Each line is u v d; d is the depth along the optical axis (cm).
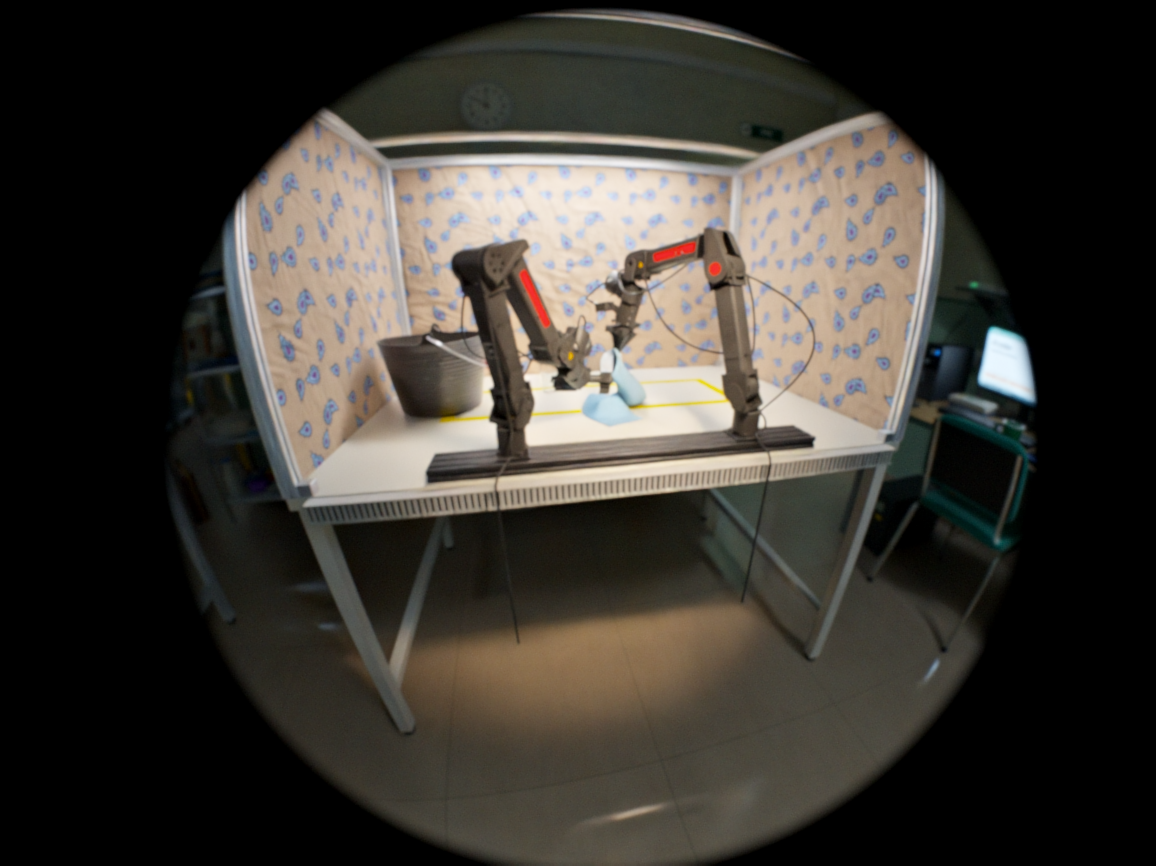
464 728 106.0
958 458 119.7
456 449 89.6
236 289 53.2
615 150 211.7
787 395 131.2
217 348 188.4
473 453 79.9
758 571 170.3
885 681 113.9
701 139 217.9
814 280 116.2
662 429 100.7
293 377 73.2
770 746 99.2
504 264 61.8
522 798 88.2
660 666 127.1
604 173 140.2
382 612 147.9
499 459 75.6
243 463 271.1
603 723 108.6
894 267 86.8
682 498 231.1
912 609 142.1
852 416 107.2
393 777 89.9
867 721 101.8
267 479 206.5
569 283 154.1
